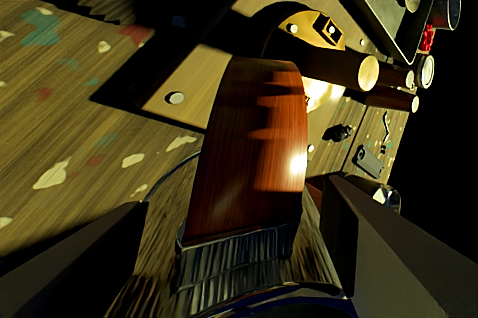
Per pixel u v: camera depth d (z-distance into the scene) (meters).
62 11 0.144
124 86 0.169
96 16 0.155
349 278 0.058
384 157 0.521
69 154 0.150
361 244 0.058
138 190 0.180
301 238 0.075
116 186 0.170
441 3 0.618
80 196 0.156
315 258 0.070
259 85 0.072
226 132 0.059
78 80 0.151
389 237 0.051
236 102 0.065
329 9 0.314
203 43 0.194
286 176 0.063
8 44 0.130
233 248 0.056
